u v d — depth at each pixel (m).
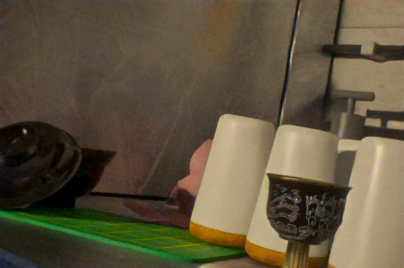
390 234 0.434
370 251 0.435
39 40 0.735
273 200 0.354
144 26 0.834
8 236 0.438
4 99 0.714
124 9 0.810
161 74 0.862
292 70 1.040
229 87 0.952
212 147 0.544
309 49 1.064
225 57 0.940
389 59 1.046
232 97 0.958
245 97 0.977
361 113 1.068
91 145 0.798
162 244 0.491
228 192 0.525
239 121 0.529
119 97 0.819
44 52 0.741
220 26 0.926
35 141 0.544
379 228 0.435
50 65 0.748
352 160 0.540
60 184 0.539
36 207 0.607
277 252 0.481
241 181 0.525
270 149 0.538
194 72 0.902
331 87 1.111
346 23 1.107
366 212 0.441
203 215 0.532
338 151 0.551
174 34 0.870
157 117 0.865
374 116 1.052
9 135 0.562
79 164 0.559
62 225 0.504
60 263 0.380
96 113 0.798
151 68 0.849
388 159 0.440
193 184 0.674
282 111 1.038
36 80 0.738
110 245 0.468
